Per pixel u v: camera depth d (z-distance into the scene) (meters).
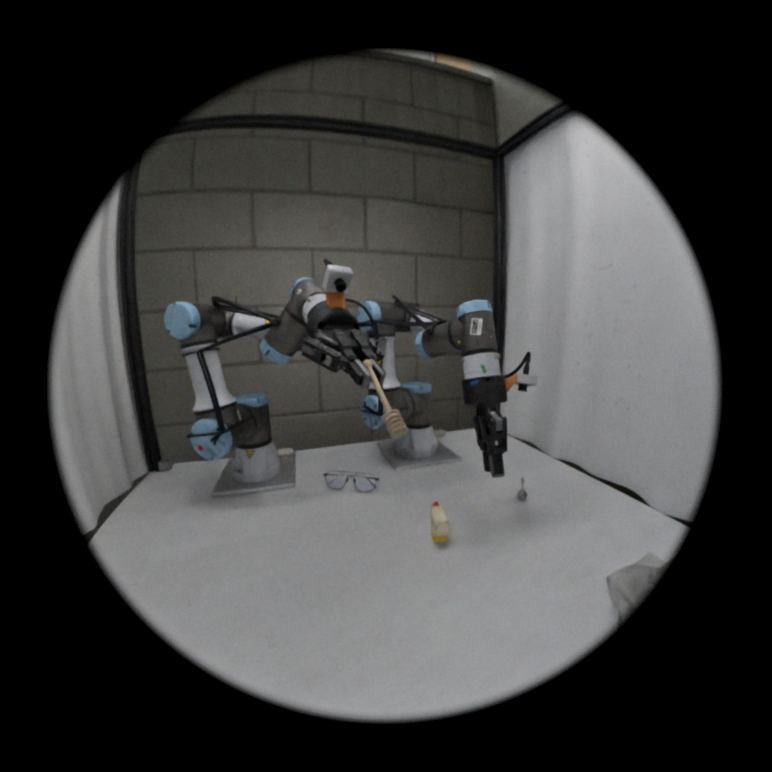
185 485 0.697
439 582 0.417
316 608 0.374
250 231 1.064
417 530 0.539
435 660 0.298
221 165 0.986
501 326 0.987
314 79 1.003
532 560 0.446
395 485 0.702
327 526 0.555
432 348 0.581
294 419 1.241
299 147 1.053
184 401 1.103
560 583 0.393
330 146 1.084
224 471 0.757
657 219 0.494
